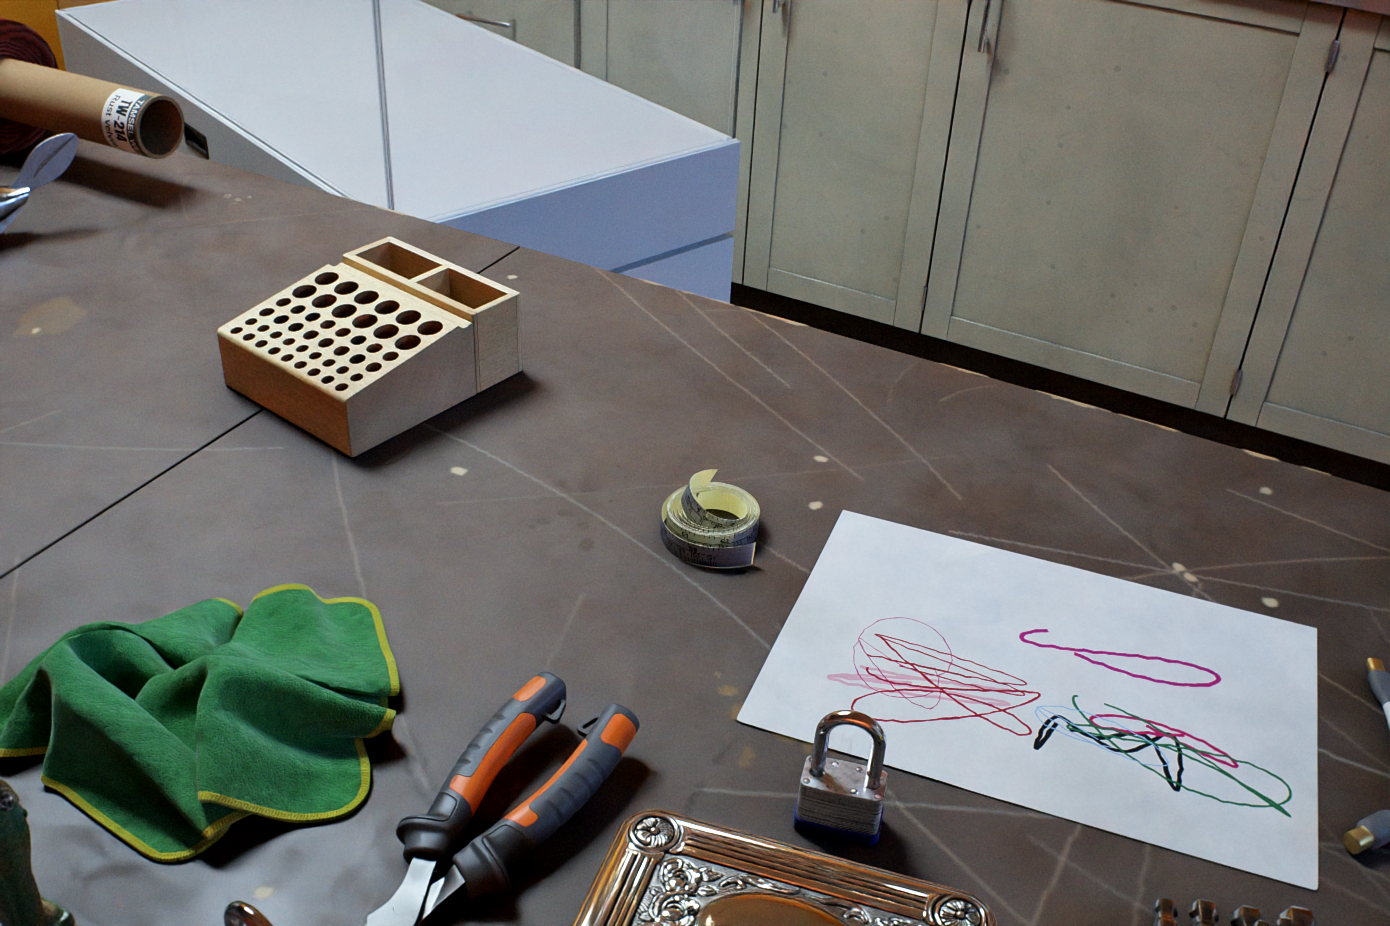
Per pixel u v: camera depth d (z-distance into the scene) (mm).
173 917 595
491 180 1792
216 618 741
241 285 1106
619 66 2771
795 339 1072
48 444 900
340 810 648
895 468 925
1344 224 2254
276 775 647
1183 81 2268
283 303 976
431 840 614
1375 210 2220
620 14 2712
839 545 848
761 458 928
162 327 1041
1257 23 2164
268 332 941
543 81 2142
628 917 536
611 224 1866
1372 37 2093
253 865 621
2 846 534
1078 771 695
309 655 720
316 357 923
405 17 2407
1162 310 2479
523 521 854
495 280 1134
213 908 600
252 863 622
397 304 964
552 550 831
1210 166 2314
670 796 670
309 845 633
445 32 2341
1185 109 2288
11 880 548
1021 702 737
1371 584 841
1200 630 795
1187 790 687
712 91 2699
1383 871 648
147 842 625
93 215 1208
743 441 944
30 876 559
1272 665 771
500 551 828
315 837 637
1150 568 844
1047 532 871
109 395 955
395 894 596
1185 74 2260
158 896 604
